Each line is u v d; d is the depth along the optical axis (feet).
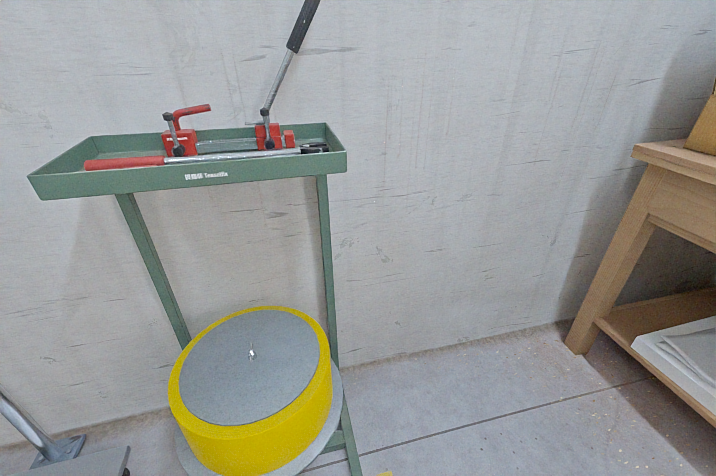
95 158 2.173
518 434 3.450
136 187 1.736
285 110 2.424
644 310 4.022
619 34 2.761
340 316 3.630
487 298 4.087
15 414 2.773
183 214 2.632
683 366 3.175
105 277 2.743
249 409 2.139
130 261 2.724
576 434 3.454
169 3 1.978
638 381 3.963
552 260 4.016
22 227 2.404
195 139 2.227
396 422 3.552
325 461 3.243
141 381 3.403
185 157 1.984
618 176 3.571
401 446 3.352
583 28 2.661
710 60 3.107
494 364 4.152
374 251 3.286
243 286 3.118
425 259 3.507
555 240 3.848
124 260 2.708
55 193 1.662
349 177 2.815
